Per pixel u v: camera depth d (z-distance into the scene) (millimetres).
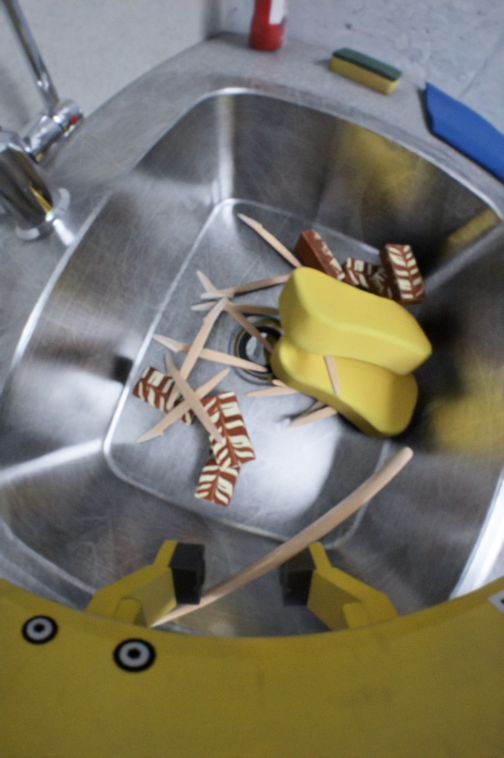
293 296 222
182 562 70
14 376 139
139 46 155
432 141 193
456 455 198
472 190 186
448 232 254
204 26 197
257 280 334
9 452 147
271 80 194
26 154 97
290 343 274
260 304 329
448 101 201
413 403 268
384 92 201
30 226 138
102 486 252
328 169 257
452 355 249
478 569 128
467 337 232
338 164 244
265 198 339
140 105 176
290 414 312
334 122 195
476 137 194
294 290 223
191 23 177
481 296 221
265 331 324
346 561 255
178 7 139
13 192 105
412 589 165
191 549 78
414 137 185
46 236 149
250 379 314
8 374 136
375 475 64
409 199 244
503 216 180
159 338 315
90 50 117
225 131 237
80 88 144
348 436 311
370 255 349
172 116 173
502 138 199
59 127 106
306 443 308
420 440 256
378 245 339
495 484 144
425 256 310
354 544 274
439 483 204
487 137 200
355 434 311
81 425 239
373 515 276
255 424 308
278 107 198
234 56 206
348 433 311
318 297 219
